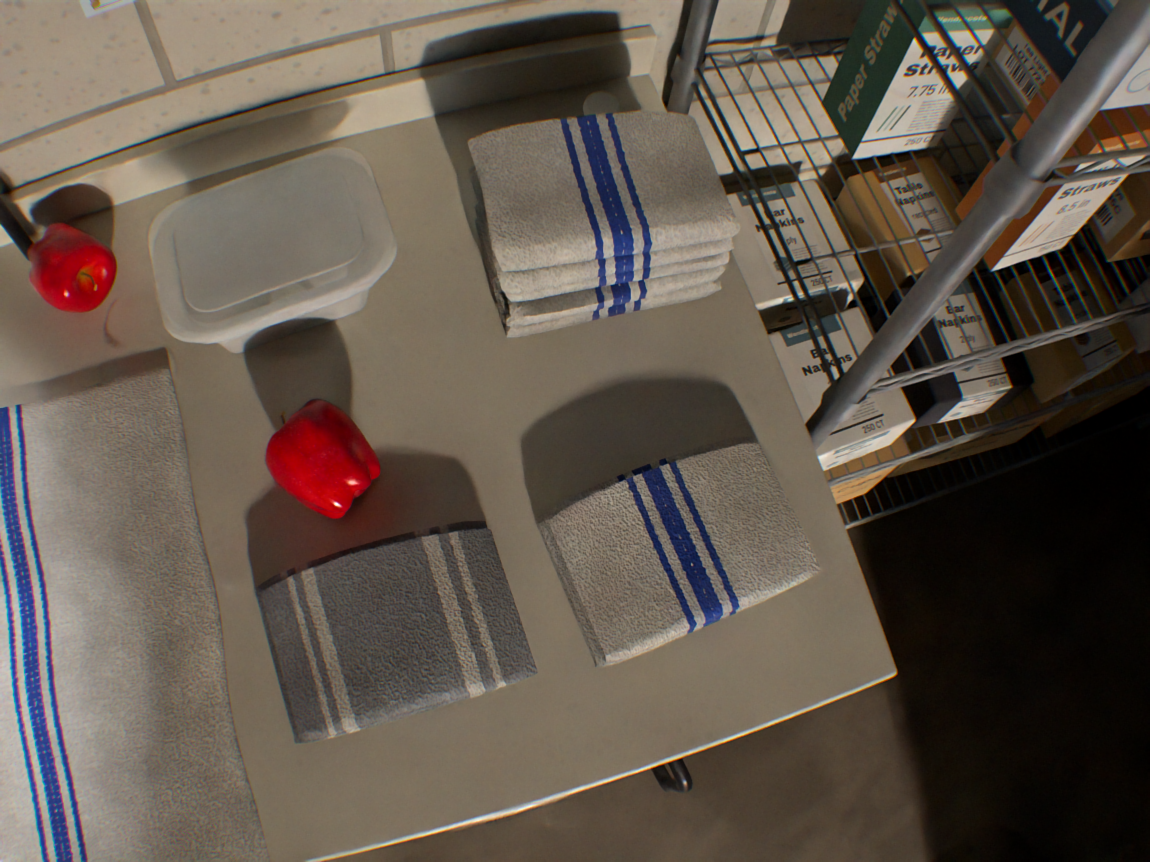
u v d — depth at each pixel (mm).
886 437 1120
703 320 841
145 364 792
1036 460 1807
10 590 708
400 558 725
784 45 942
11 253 822
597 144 739
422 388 801
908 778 1575
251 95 807
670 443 800
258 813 672
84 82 703
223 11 697
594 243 712
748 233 1167
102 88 719
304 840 669
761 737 1589
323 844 669
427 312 826
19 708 676
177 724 686
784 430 811
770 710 729
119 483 749
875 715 1612
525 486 778
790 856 1518
